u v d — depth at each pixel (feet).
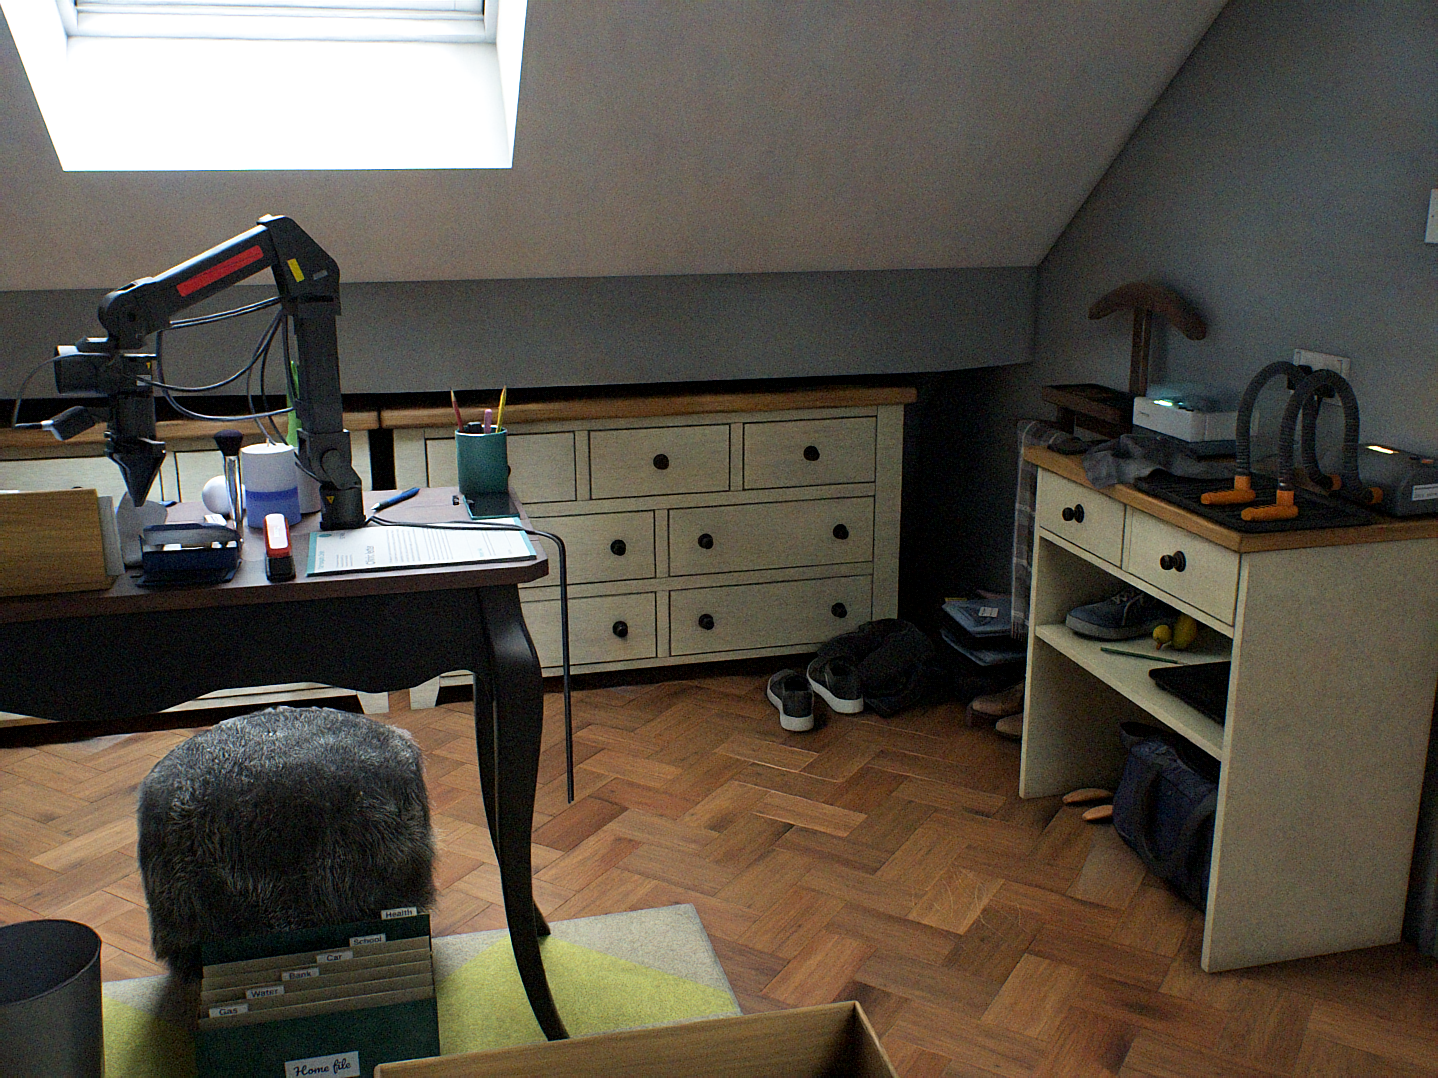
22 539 5.497
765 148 9.723
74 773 10.272
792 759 10.452
